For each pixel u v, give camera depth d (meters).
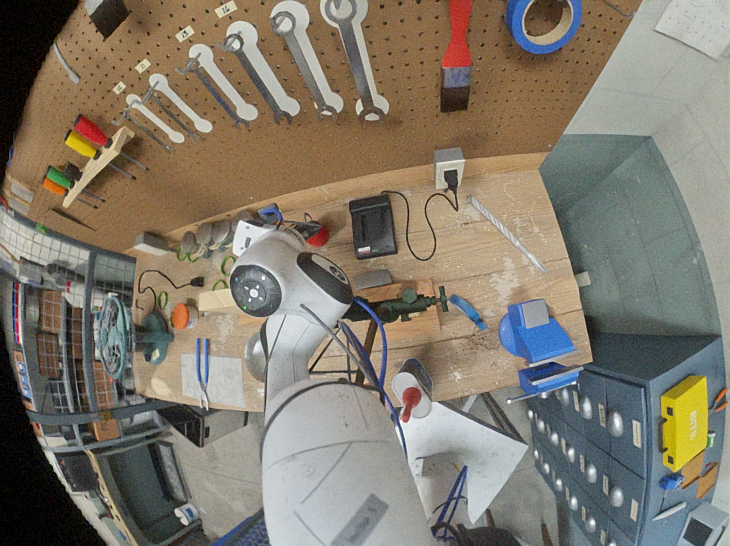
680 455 0.301
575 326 0.590
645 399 0.412
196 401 0.543
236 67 0.246
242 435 1.263
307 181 0.577
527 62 0.338
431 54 0.314
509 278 0.631
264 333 0.309
